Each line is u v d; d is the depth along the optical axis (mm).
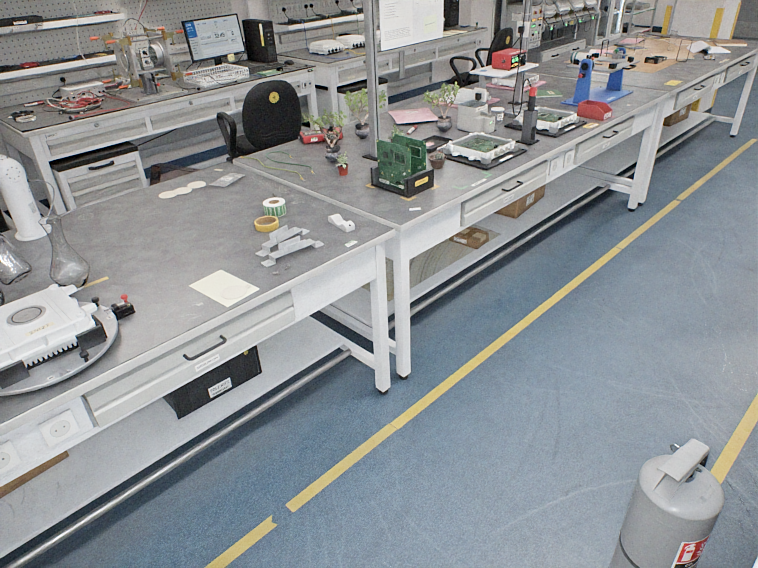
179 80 4617
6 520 1905
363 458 2309
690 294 3218
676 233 3845
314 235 2153
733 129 5414
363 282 2213
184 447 2397
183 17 4753
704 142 5365
